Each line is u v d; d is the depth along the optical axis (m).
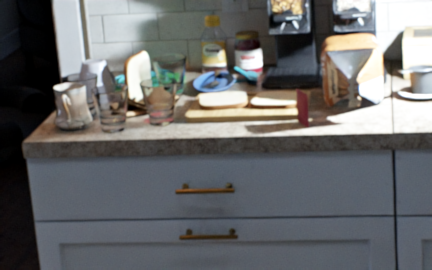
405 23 2.838
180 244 2.431
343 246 2.381
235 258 2.423
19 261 4.115
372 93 2.436
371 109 2.447
